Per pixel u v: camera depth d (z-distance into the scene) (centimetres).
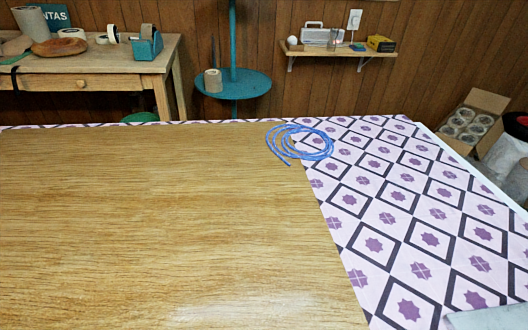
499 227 57.0
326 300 43.0
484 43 189.9
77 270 45.0
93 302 41.1
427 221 57.3
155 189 60.7
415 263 49.3
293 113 205.6
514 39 190.8
